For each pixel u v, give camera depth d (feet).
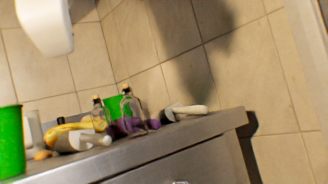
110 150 1.704
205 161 2.046
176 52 3.130
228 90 2.686
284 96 2.280
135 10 3.557
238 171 2.276
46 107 3.666
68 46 1.342
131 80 3.889
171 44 3.169
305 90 2.148
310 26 2.004
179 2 2.972
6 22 3.609
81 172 1.596
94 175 1.628
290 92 2.238
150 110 3.675
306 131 2.201
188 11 2.899
